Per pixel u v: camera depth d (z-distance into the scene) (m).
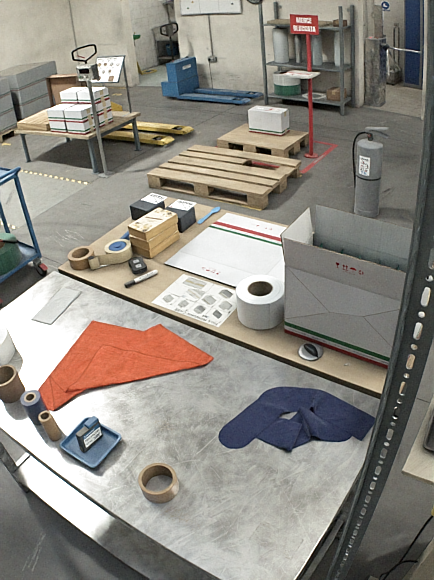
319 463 1.137
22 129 5.261
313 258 1.289
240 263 1.841
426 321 0.512
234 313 1.625
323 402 1.287
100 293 1.781
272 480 1.114
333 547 1.725
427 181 0.421
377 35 5.867
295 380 1.366
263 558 0.950
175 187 4.400
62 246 3.792
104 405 1.349
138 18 8.881
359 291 1.267
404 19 6.503
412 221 3.650
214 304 1.671
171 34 6.673
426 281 0.485
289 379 1.372
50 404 1.361
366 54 5.862
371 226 1.365
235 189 3.983
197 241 1.993
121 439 1.249
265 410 1.285
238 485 1.112
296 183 4.315
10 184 5.059
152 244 1.905
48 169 5.258
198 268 1.838
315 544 0.963
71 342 1.576
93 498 1.104
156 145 5.448
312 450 1.171
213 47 6.891
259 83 6.852
